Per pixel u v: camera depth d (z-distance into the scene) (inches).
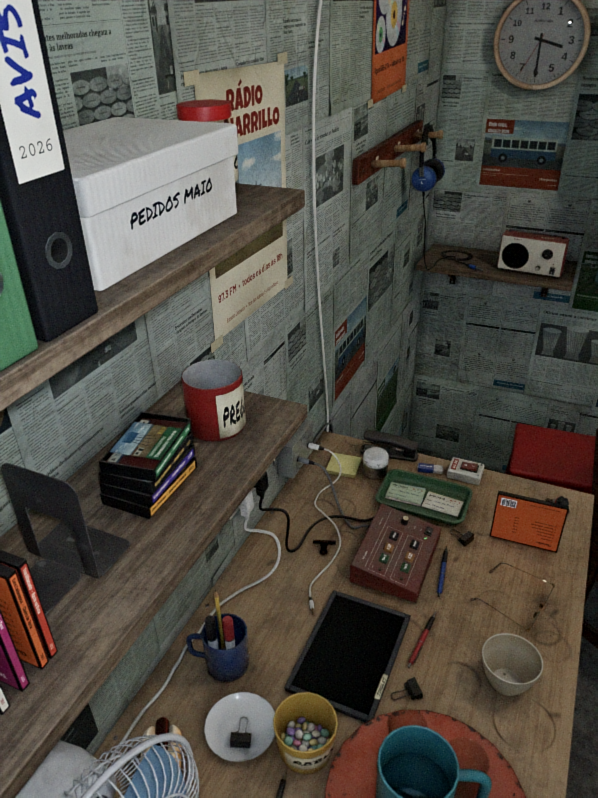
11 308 16.77
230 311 45.38
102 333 20.01
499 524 55.30
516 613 49.39
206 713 43.03
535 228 90.15
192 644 45.39
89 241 20.49
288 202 30.35
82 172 19.90
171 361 39.88
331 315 65.34
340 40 53.31
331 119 55.06
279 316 53.37
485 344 101.96
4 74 15.10
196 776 29.26
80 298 19.07
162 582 27.16
